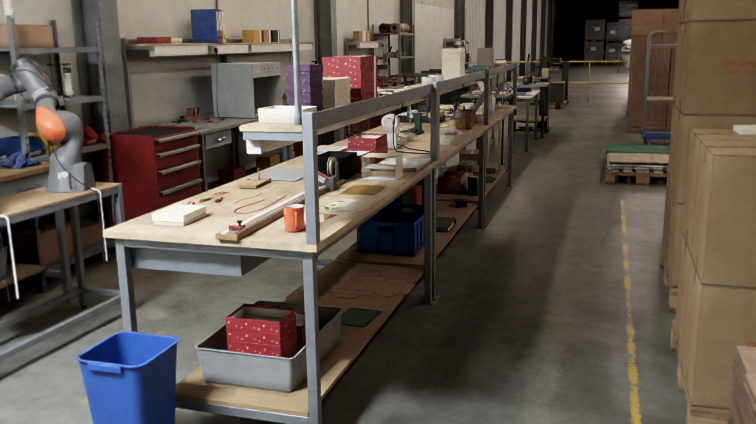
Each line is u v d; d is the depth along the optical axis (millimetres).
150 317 4516
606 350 3934
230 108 7286
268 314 3273
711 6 4091
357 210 3179
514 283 5040
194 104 7491
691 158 3487
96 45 5421
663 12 15152
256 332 3109
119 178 5706
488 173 7953
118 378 2670
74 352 4016
